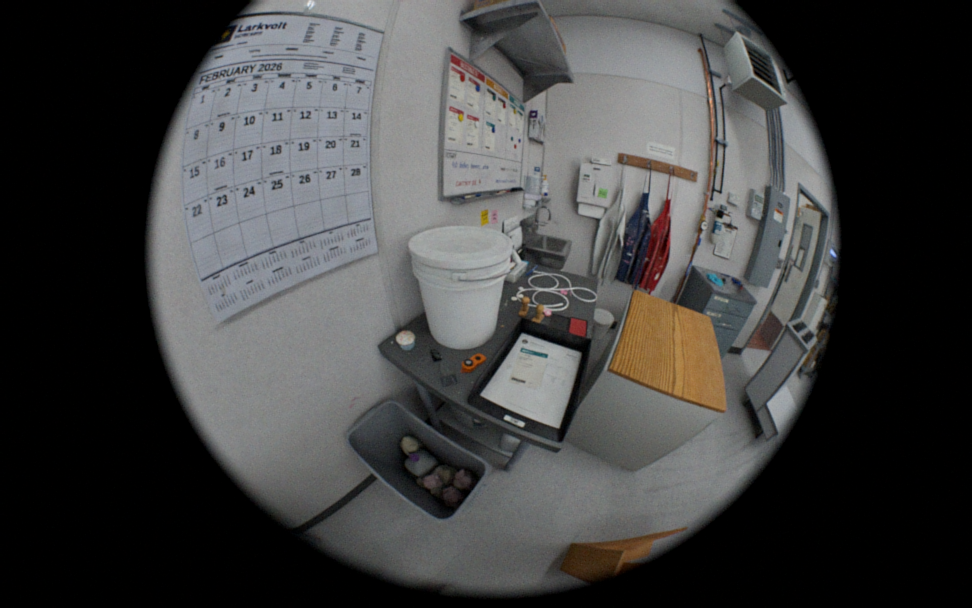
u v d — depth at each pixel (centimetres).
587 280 105.6
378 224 52.6
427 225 70.8
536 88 104.9
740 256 98.6
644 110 115.2
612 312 184.0
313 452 29.1
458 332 56.3
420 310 76.5
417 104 51.4
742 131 65.3
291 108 21.3
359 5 18.5
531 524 37.8
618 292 175.7
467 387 47.3
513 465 61.8
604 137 141.5
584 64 122.7
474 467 49.5
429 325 62.6
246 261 20.8
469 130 75.2
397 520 32.1
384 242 55.8
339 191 38.7
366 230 48.0
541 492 57.2
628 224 148.6
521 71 99.4
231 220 16.6
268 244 25.4
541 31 55.3
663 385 49.4
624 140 134.0
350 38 23.2
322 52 20.0
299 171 28.5
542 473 69.0
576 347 60.7
